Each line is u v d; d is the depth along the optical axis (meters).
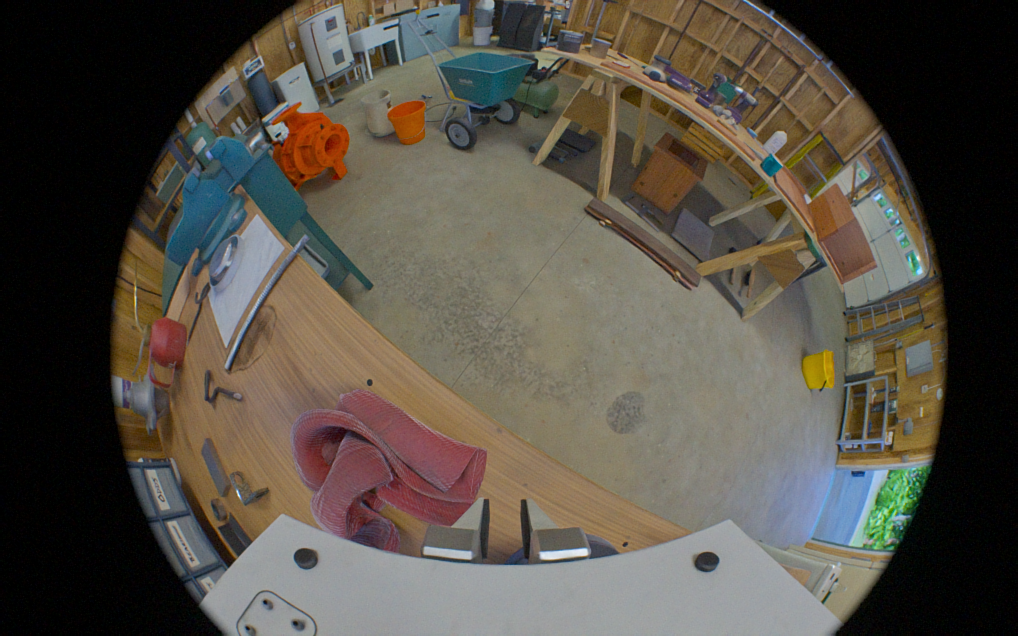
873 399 0.978
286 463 0.170
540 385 1.102
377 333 0.210
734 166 1.738
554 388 1.107
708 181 1.614
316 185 1.173
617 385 1.143
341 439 0.167
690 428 1.147
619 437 1.097
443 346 1.084
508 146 1.374
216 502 0.115
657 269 1.301
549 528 0.066
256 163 0.244
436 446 0.170
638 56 1.229
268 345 0.189
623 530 0.200
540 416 1.076
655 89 0.595
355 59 1.255
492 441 0.205
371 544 0.166
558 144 1.394
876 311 1.195
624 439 1.098
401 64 1.645
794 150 0.971
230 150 0.105
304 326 0.200
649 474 1.078
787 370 1.338
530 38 1.718
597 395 1.123
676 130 1.771
